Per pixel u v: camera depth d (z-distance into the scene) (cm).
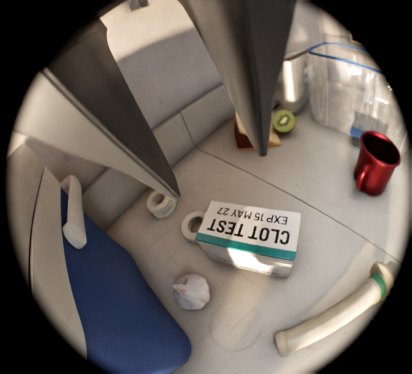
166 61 32.7
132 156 5.2
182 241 30.1
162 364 11.5
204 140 47.0
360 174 20.8
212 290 23.5
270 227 19.1
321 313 14.8
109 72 5.5
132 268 25.5
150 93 34.1
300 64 35.7
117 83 5.9
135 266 27.9
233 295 22.2
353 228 21.6
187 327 20.6
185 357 16.0
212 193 34.9
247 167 36.4
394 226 17.9
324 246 22.1
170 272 27.0
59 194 16.5
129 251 31.8
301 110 44.3
